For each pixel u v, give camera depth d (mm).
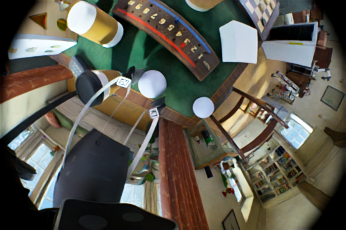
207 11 73
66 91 453
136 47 116
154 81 122
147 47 121
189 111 244
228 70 173
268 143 1212
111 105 875
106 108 883
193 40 112
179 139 958
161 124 1026
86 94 64
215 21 89
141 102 200
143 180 500
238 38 81
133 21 69
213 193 551
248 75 871
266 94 1210
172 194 353
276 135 1055
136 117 1072
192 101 222
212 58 138
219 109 1224
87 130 556
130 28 85
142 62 140
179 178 477
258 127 1528
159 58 141
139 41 109
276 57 417
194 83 189
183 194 376
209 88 203
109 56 109
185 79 180
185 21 85
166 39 106
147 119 1126
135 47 115
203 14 80
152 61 143
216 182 731
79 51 64
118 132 905
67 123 369
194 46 120
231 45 102
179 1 57
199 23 96
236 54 104
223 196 534
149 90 128
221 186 690
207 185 638
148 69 152
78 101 620
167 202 277
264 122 869
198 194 398
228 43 106
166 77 170
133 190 674
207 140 998
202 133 1146
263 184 656
